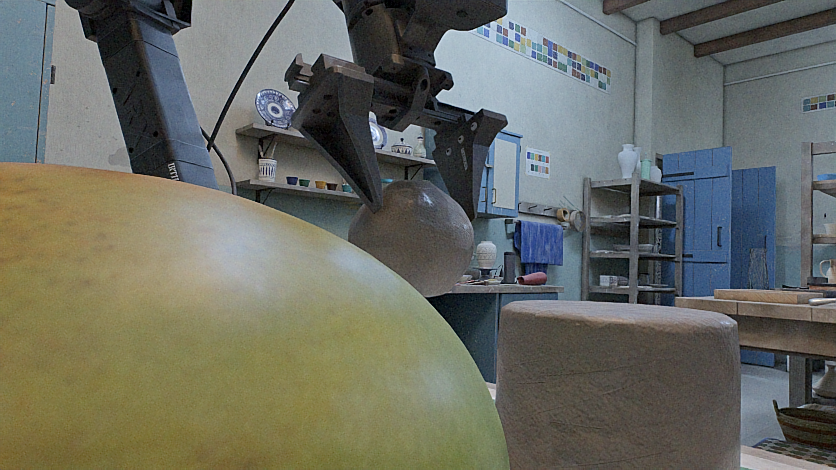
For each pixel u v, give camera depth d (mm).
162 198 91
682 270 4991
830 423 2251
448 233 338
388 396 81
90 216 80
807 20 5063
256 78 2760
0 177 87
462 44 3741
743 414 3551
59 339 63
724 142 6299
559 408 201
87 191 87
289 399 71
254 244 88
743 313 1798
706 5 4961
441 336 106
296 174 2902
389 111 385
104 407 60
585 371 196
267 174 2642
